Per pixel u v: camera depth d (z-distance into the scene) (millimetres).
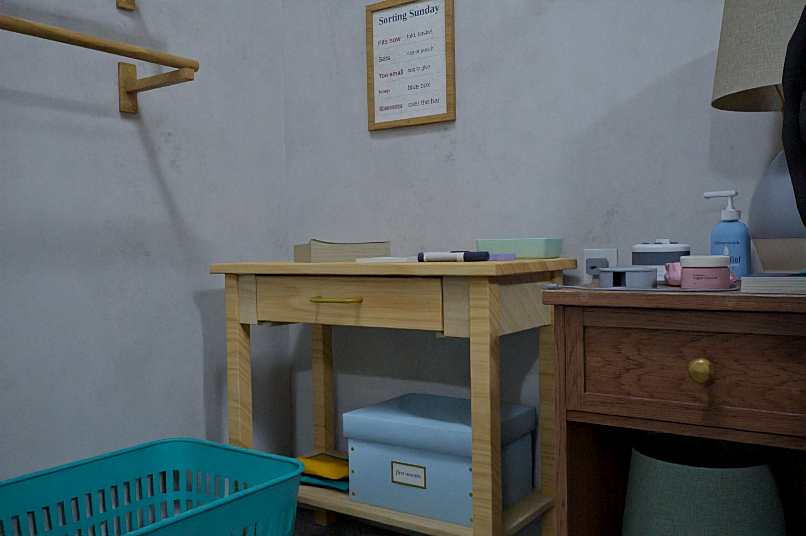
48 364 1449
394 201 1780
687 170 1388
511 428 1415
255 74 1894
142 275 1622
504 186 1609
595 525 1225
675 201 1403
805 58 618
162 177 1664
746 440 981
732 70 1098
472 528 1324
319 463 1598
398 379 1791
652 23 1416
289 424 1995
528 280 1392
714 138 1359
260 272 1528
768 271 1136
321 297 1461
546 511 1496
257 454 1529
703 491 1085
